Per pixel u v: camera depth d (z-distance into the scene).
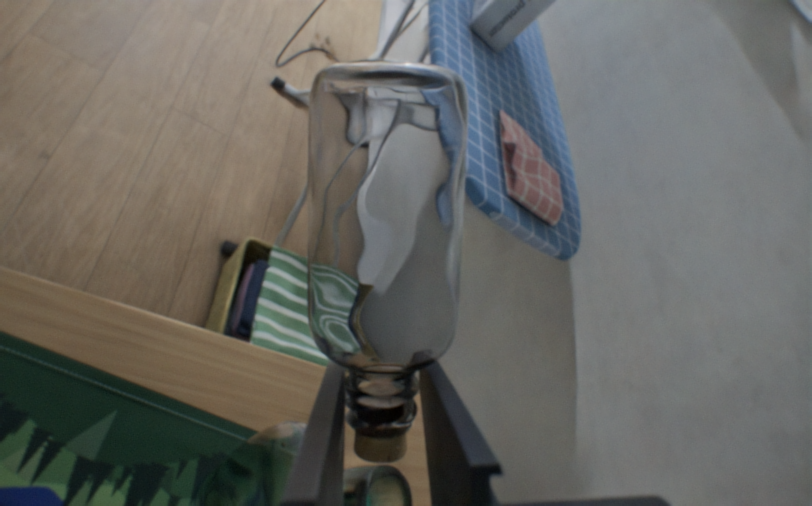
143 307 1.126
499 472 0.069
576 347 0.801
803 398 0.544
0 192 1.033
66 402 0.260
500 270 1.019
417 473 0.393
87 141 1.208
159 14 1.546
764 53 0.745
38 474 0.240
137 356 0.294
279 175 1.589
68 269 1.055
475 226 1.146
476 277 1.070
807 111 0.662
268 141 1.622
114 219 1.169
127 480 0.263
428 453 0.120
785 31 0.733
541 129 0.883
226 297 1.146
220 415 0.311
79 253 1.084
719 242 0.685
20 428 0.243
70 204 1.117
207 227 1.330
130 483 0.263
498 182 0.675
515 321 0.930
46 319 0.271
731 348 0.620
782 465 0.536
